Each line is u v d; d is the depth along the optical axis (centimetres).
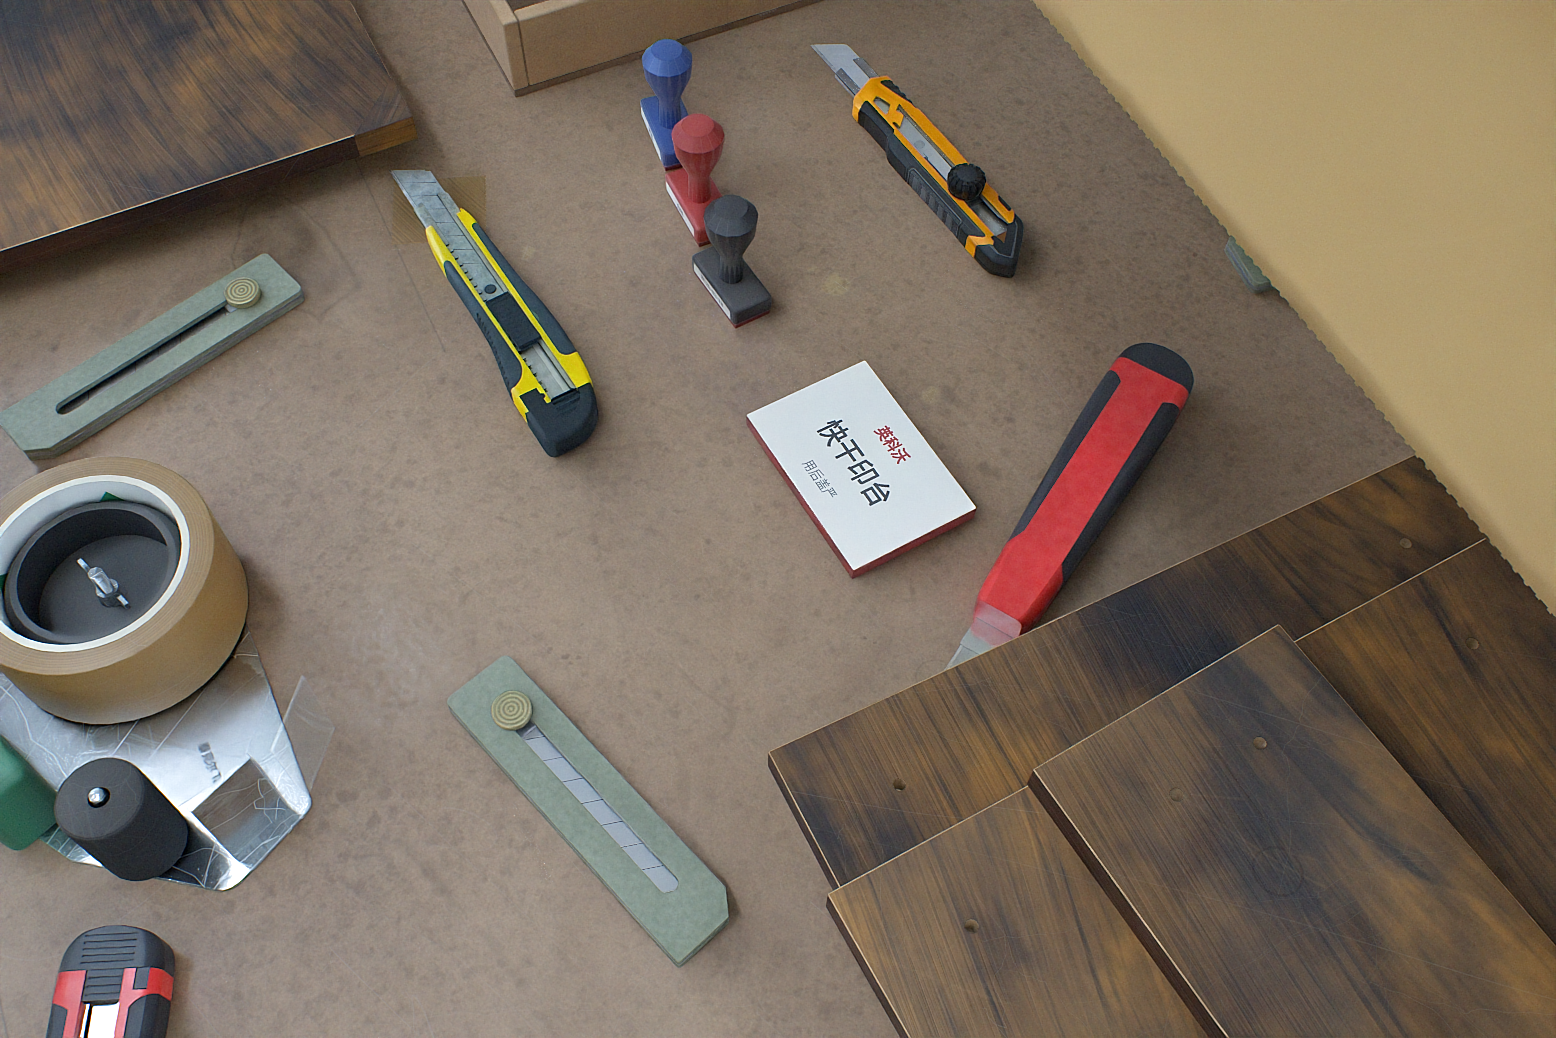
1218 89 30.1
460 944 56.5
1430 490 64.3
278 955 56.1
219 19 77.9
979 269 74.6
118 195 71.3
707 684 62.4
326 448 68.1
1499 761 56.2
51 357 70.5
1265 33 28.2
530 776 59.1
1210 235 76.2
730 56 82.3
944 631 63.9
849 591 64.8
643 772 60.3
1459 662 58.3
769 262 74.6
